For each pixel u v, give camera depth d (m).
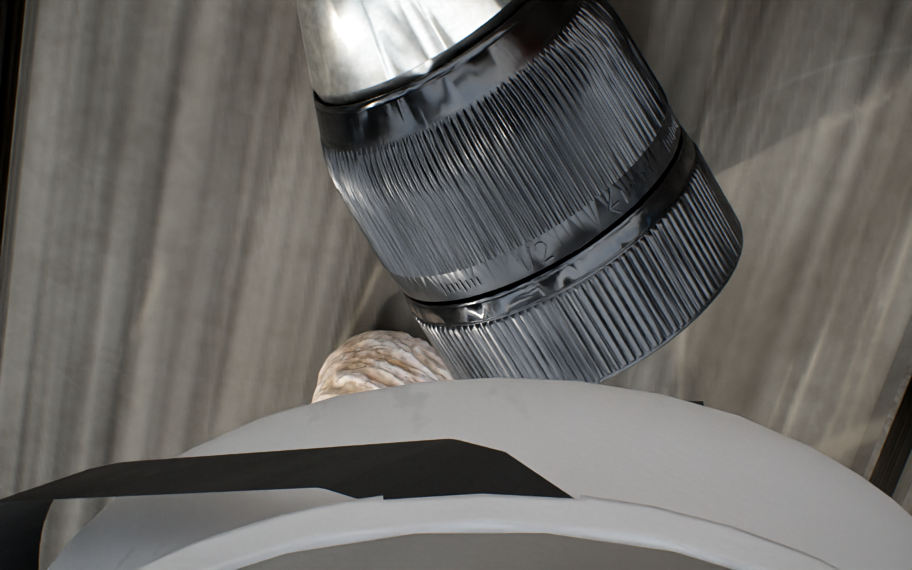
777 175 0.310
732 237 0.289
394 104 0.270
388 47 0.269
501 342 0.281
